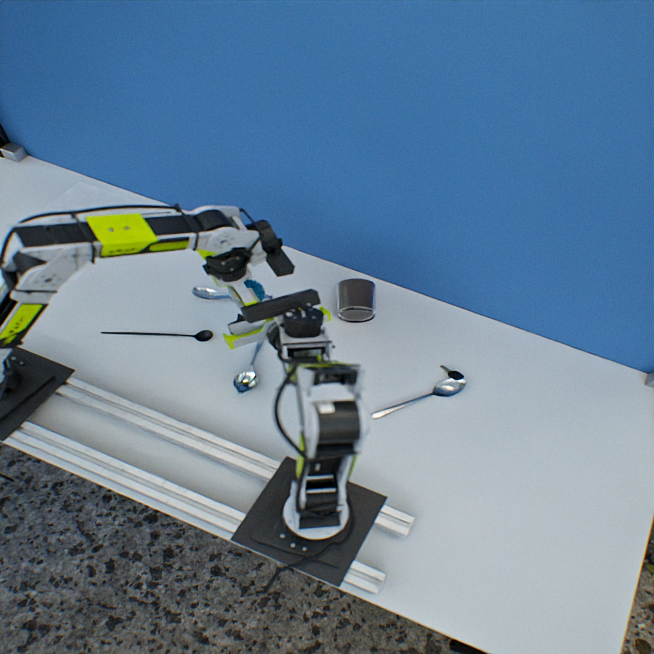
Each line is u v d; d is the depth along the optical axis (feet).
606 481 3.622
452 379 3.897
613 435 3.811
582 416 3.871
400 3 2.491
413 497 3.455
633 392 4.016
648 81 2.373
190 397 3.697
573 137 2.727
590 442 3.767
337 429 2.118
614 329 3.835
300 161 3.600
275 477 3.302
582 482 3.604
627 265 3.297
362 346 4.034
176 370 3.799
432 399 3.844
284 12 2.745
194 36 3.075
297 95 3.152
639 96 2.441
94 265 4.230
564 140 2.759
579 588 3.242
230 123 3.547
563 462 3.669
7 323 2.810
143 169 4.345
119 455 3.442
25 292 2.650
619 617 3.174
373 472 3.521
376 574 3.071
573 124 2.669
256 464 3.378
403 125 3.051
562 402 3.920
